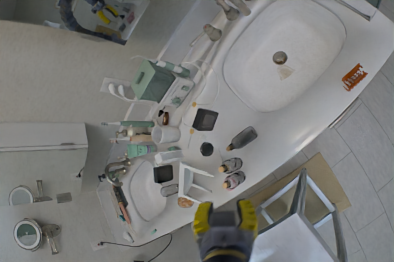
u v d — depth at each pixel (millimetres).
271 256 463
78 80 446
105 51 431
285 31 498
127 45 460
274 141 407
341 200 832
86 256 754
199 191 574
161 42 523
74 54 371
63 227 782
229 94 492
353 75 245
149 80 444
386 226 536
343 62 275
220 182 517
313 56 445
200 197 571
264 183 1251
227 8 424
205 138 547
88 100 534
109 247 910
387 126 620
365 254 601
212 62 529
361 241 661
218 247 117
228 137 498
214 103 528
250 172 451
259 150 434
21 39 219
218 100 518
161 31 485
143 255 1021
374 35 200
